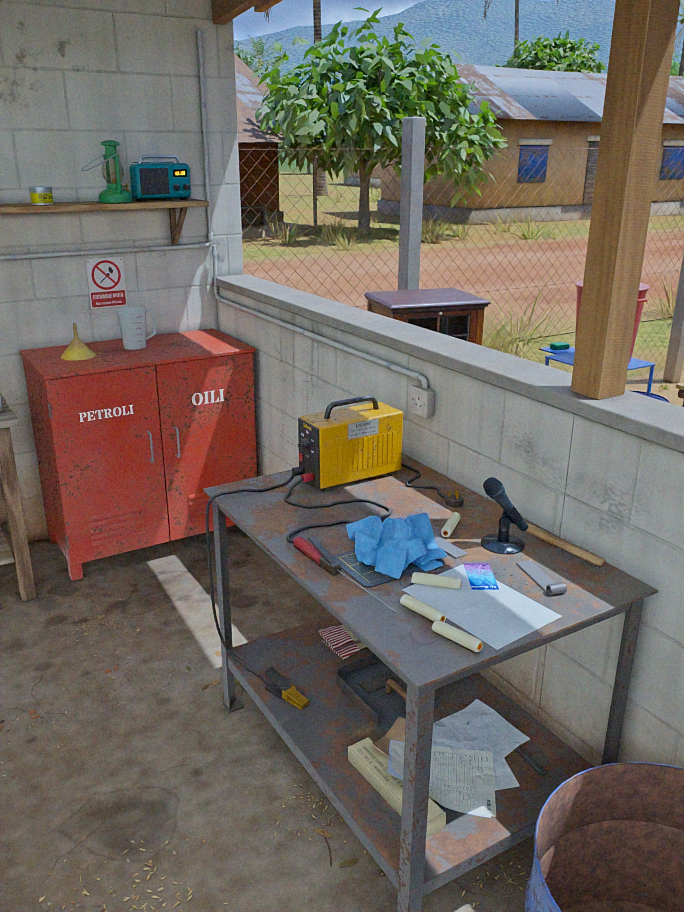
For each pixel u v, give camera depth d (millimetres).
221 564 2443
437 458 2528
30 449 3635
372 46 16615
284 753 2460
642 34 1660
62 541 3461
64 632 3073
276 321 3300
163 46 3381
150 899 1981
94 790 2317
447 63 15818
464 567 1940
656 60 1690
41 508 3751
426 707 1578
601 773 1785
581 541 2048
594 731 2138
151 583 3421
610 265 1841
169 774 2377
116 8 3243
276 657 2560
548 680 2262
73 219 3416
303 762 2162
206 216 3714
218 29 3475
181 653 2947
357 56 16900
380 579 1881
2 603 3268
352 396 2917
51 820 2213
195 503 3603
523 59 48415
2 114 3154
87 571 3517
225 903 1969
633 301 1897
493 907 1962
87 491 3325
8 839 2152
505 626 1702
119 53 3302
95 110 3324
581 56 47112
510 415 2193
